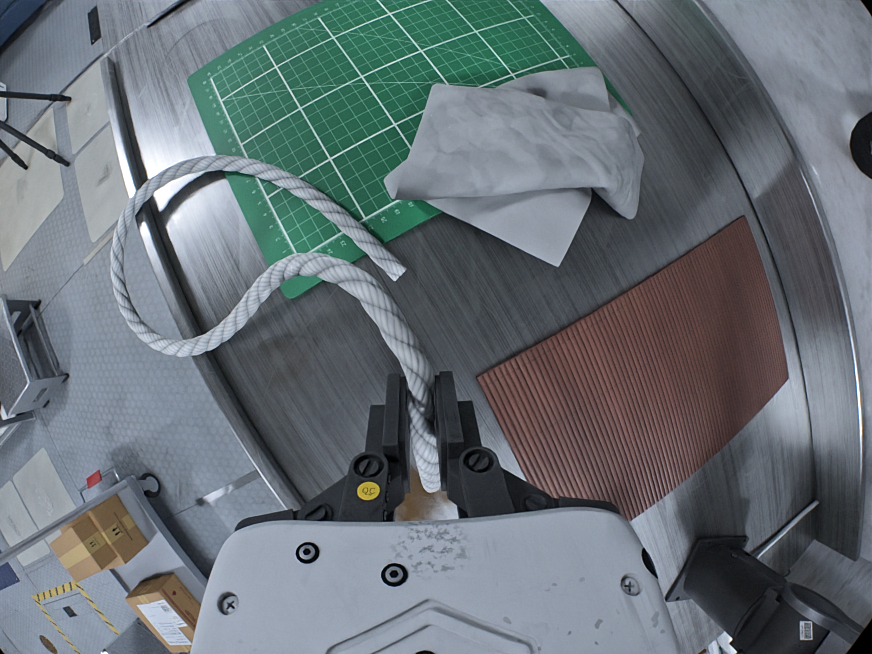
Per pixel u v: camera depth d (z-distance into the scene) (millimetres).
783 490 247
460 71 224
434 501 228
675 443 233
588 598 51
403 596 55
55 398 1020
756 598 157
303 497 225
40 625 991
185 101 218
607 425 230
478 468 101
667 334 232
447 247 228
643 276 234
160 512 1049
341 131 221
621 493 231
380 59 221
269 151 219
